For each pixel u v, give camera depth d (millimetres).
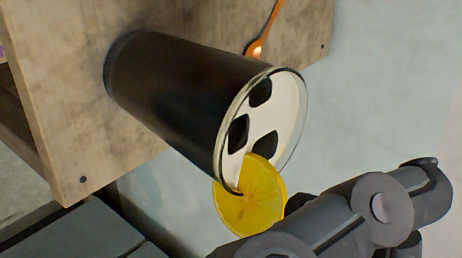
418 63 504
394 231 105
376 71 546
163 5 341
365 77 560
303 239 96
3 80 464
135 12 324
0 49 726
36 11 270
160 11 341
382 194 106
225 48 416
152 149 395
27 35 271
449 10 456
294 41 502
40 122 301
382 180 108
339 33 558
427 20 476
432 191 114
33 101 291
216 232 1008
